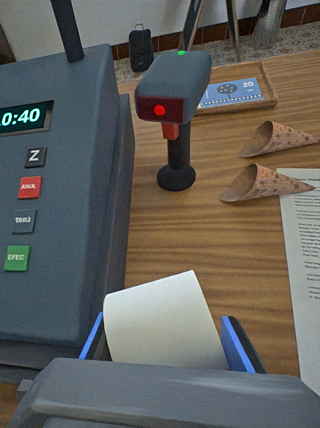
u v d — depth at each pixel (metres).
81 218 0.226
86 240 0.221
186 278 0.153
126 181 0.370
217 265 0.330
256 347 0.273
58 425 0.087
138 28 2.489
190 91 0.252
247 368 0.112
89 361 0.110
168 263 0.346
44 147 0.260
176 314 0.140
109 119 0.314
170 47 2.575
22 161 0.265
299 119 0.432
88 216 0.228
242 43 2.353
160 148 0.470
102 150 0.277
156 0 2.302
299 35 2.218
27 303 0.212
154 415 0.084
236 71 0.534
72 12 0.282
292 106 0.452
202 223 0.367
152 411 0.086
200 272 0.330
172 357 0.138
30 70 0.334
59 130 0.267
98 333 0.149
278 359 0.263
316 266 0.302
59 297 0.207
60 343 0.209
